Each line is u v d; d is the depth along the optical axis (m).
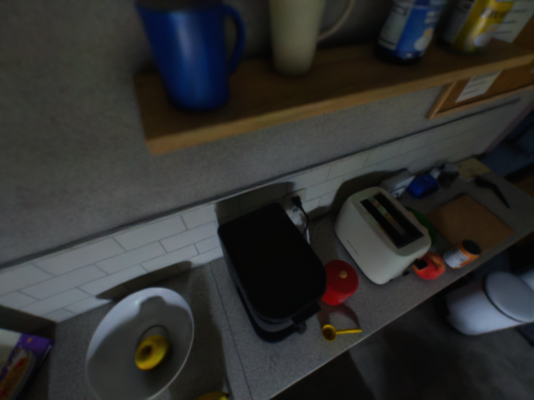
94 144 0.365
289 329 0.634
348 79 0.338
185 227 0.603
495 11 0.370
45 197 0.392
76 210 0.436
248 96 0.296
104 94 0.323
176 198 0.526
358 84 0.329
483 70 0.406
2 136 0.307
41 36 0.258
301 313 0.425
